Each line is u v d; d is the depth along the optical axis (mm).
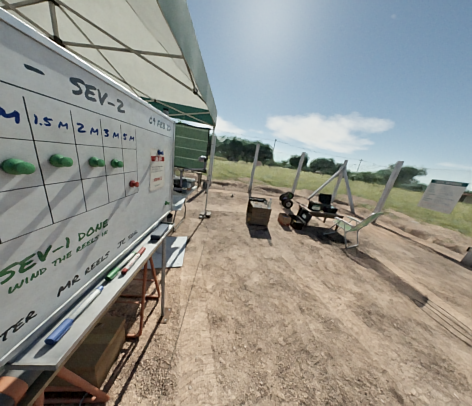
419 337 1355
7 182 228
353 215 5322
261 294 1526
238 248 2241
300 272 1944
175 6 662
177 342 1038
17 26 214
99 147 378
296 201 6041
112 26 1513
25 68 230
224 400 825
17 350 267
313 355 1093
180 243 2110
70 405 734
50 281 308
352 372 1034
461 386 1057
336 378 990
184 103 2507
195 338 1077
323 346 1160
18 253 252
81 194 348
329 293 1682
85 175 352
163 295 1119
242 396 850
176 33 706
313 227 3565
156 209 752
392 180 4430
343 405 879
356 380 997
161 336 1057
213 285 1538
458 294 2027
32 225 266
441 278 2339
